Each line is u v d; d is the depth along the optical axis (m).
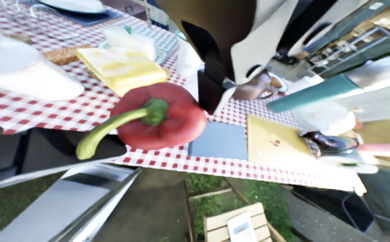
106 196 0.332
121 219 0.570
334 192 0.787
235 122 0.278
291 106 0.292
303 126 0.367
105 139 0.051
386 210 1.118
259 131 0.283
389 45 2.429
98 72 0.117
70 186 0.422
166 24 1.515
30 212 0.363
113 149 0.051
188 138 0.056
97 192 0.437
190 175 0.787
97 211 0.270
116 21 0.336
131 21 0.364
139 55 0.149
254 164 0.231
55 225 0.366
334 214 0.708
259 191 0.888
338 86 0.204
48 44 0.219
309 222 0.897
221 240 0.353
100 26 0.299
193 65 0.256
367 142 0.580
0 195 0.489
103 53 0.131
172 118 0.060
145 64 0.143
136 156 0.168
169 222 0.623
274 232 0.415
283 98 0.306
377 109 1.348
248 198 0.833
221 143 0.209
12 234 0.333
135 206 0.612
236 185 0.858
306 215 0.920
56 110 0.165
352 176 0.321
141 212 0.607
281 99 0.311
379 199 1.174
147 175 0.703
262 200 0.864
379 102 1.331
